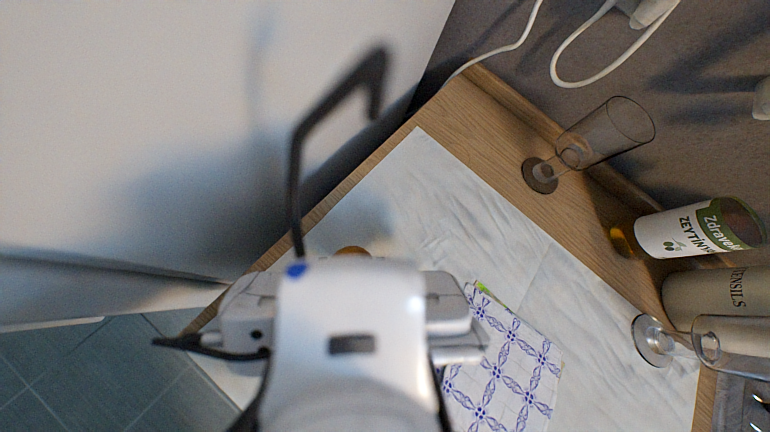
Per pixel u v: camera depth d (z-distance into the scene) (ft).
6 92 0.326
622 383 1.102
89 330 3.048
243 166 0.827
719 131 1.082
